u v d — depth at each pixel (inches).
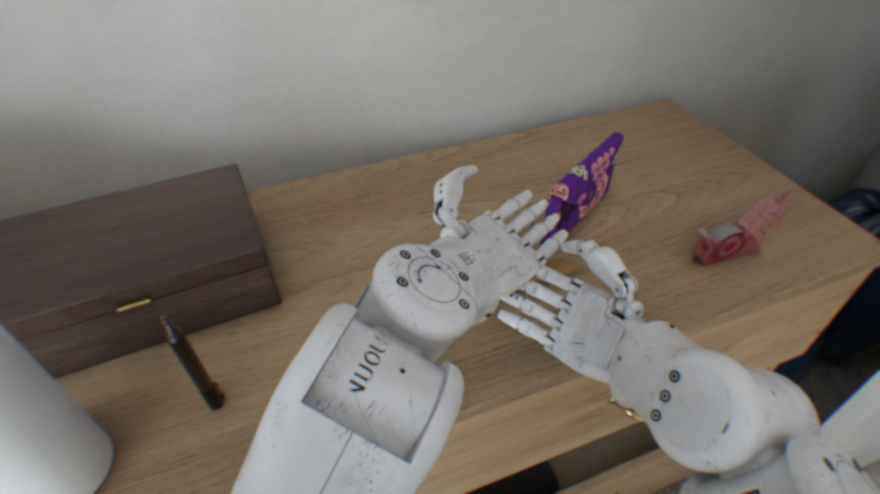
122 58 25.60
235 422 20.08
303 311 24.11
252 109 29.68
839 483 10.96
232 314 23.47
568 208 26.22
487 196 30.39
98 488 18.28
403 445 11.21
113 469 18.76
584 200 26.97
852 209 52.37
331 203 29.96
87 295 19.95
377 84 31.53
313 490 10.17
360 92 31.46
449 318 12.92
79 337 20.70
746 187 30.94
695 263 26.31
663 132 35.51
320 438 10.45
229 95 28.69
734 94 44.33
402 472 10.67
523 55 34.02
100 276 20.68
